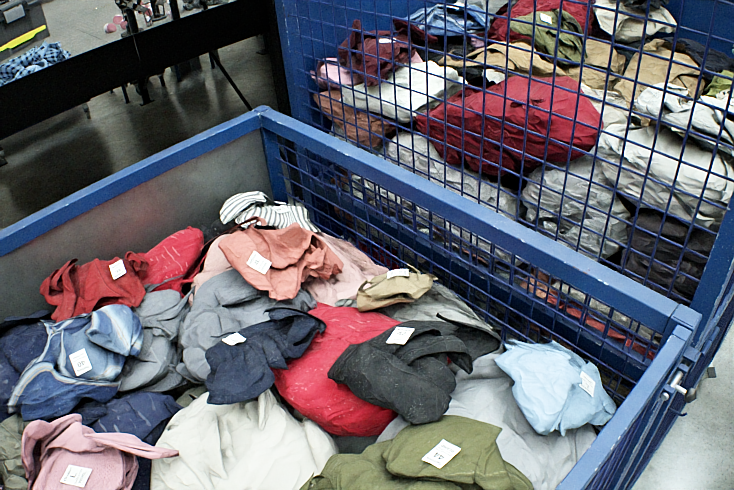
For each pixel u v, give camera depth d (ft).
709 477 5.892
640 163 2.982
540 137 3.448
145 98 16.041
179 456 2.614
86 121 15.660
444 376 2.631
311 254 3.877
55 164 13.626
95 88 7.604
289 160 10.945
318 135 4.178
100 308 3.366
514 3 5.497
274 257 3.758
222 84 16.751
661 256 3.169
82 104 15.557
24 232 3.562
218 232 4.539
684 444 6.297
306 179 5.601
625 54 4.756
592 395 2.731
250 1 8.747
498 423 2.670
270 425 2.766
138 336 3.301
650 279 3.255
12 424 3.062
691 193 2.691
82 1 12.164
